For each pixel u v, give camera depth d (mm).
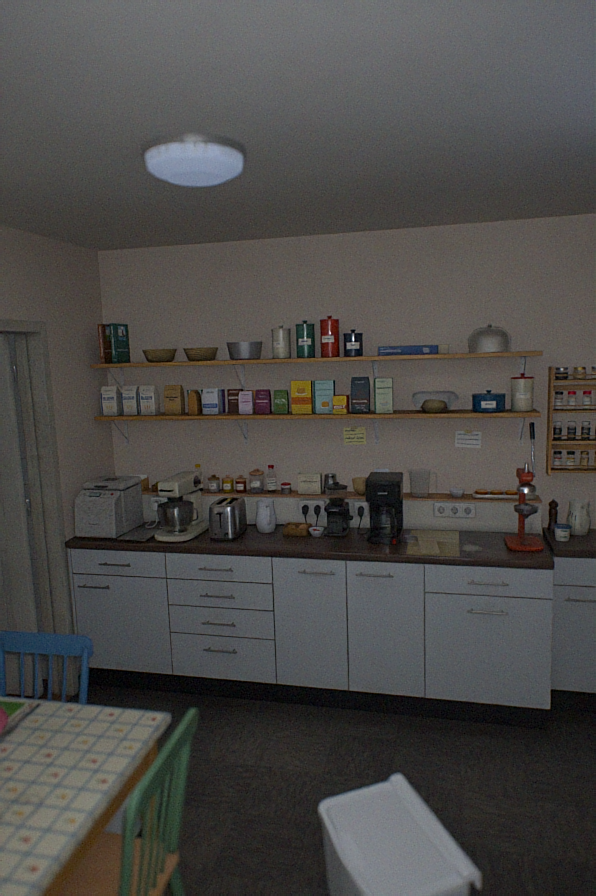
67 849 1522
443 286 3439
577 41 1382
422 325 3495
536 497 3439
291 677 3356
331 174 2341
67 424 3557
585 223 3239
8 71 1438
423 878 1624
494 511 3425
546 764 2905
